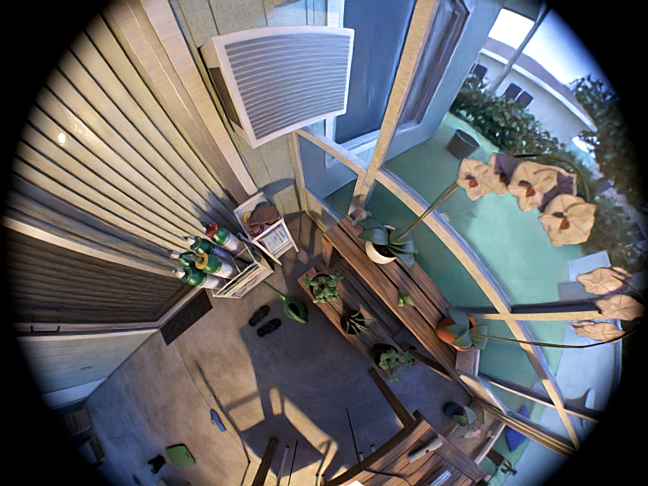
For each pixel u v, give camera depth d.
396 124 0.317
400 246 0.419
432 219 0.407
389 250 0.430
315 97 0.429
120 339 0.627
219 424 0.707
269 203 0.867
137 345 0.848
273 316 1.165
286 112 0.420
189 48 0.184
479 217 0.286
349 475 0.256
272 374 0.971
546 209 0.074
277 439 0.717
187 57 0.198
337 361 1.036
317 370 1.003
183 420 0.659
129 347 0.759
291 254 1.378
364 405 0.874
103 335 0.458
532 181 0.080
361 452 0.670
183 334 1.021
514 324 0.276
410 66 0.177
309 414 0.839
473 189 0.151
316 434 0.758
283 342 1.085
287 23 0.263
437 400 0.840
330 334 1.124
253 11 0.184
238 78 0.244
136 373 0.747
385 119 0.315
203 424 0.685
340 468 0.599
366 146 1.313
